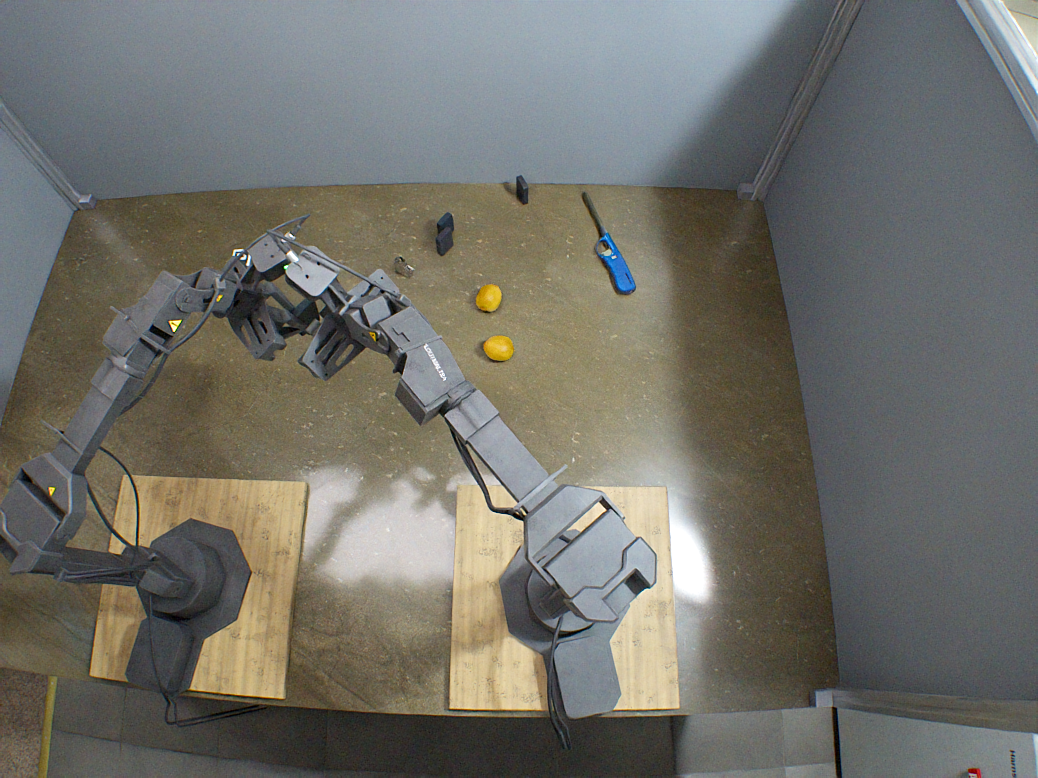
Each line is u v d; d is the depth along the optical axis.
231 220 1.323
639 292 1.246
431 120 1.182
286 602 0.997
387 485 1.094
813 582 1.024
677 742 1.652
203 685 0.942
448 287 1.250
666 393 1.161
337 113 1.159
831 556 1.024
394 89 1.107
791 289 1.206
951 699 0.640
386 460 1.111
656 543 1.037
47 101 1.061
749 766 1.621
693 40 0.993
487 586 1.010
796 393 1.161
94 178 1.290
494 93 1.119
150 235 1.313
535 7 0.945
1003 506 0.616
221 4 0.913
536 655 0.968
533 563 0.589
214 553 1.003
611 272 1.246
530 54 1.035
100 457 1.110
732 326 1.217
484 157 1.280
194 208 1.340
